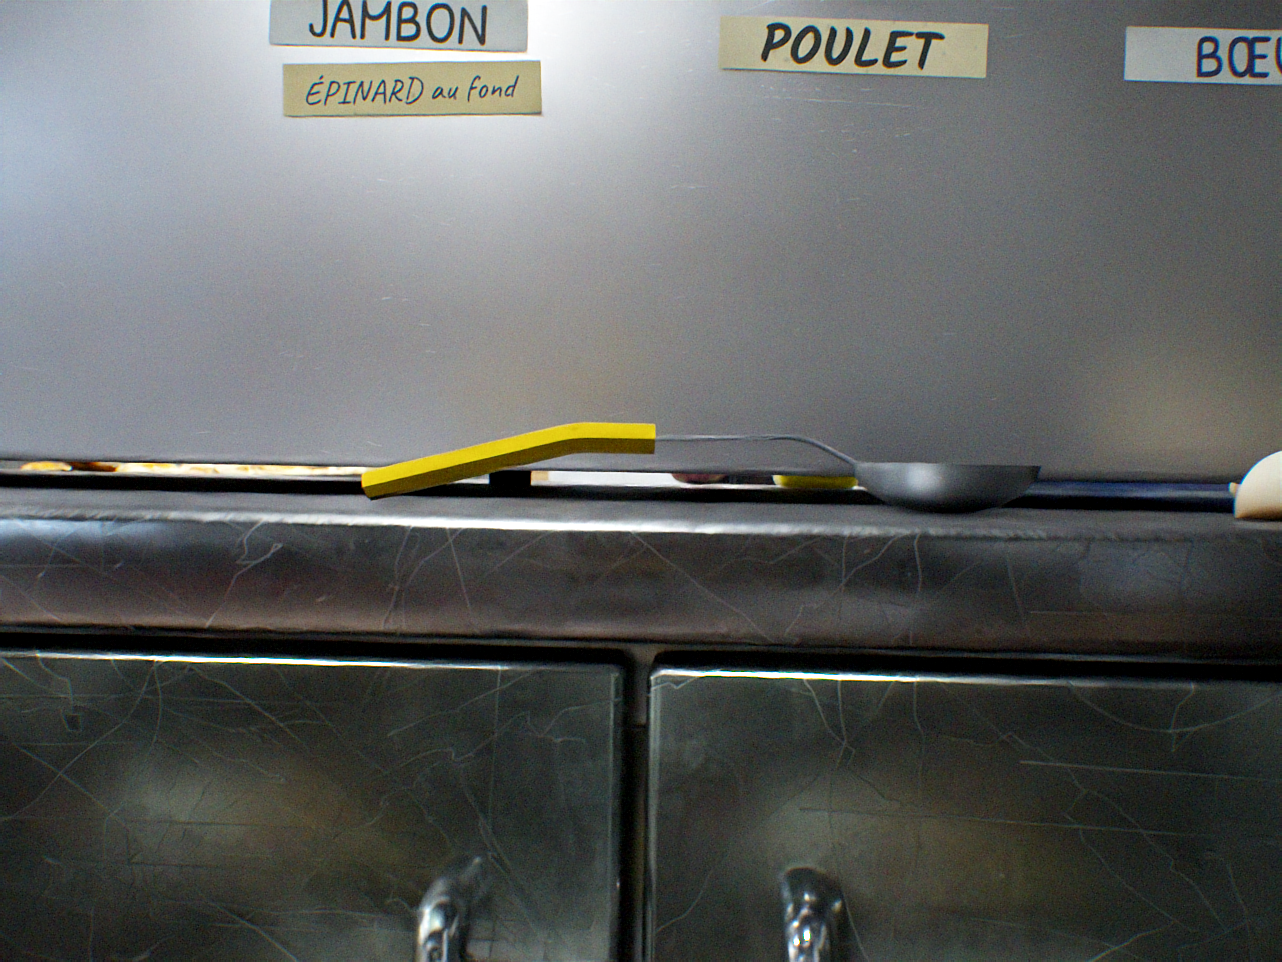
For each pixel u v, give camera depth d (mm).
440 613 466
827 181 620
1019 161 615
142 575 471
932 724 462
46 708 478
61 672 477
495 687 469
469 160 628
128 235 637
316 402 633
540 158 627
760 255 622
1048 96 614
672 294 624
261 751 474
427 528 466
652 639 464
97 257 638
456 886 439
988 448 618
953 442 618
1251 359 611
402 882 472
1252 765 456
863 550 458
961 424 618
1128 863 459
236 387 635
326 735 472
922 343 619
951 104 617
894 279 619
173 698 475
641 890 518
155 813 476
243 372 635
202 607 470
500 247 628
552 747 468
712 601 461
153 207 636
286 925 474
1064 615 455
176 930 476
